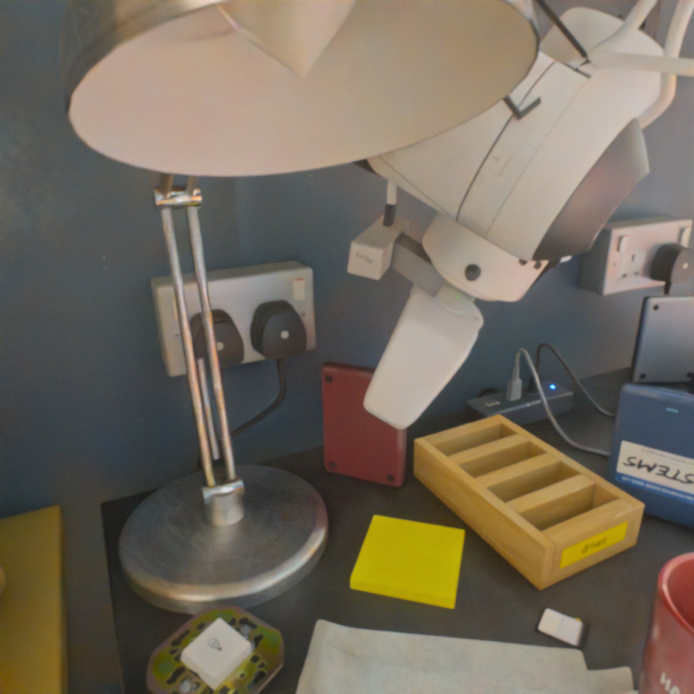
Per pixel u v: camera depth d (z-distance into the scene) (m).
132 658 0.379
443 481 0.518
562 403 0.668
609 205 0.287
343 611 0.412
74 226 0.495
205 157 0.227
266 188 0.554
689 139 0.775
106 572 0.618
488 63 0.196
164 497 0.508
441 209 0.325
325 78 0.232
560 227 0.287
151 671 0.343
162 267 0.538
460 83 0.211
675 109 0.746
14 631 0.413
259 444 0.647
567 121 0.272
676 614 0.286
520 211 0.289
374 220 0.615
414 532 0.475
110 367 0.548
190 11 0.114
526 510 0.451
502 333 0.747
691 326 0.715
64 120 0.466
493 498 0.465
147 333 0.552
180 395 0.587
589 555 0.442
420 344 0.388
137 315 0.542
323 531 0.470
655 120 0.737
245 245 0.564
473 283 0.406
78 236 0.499
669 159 0.771
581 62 0.300
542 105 0.274
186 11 0.113
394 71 0.225
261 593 0.417
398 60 0.221
